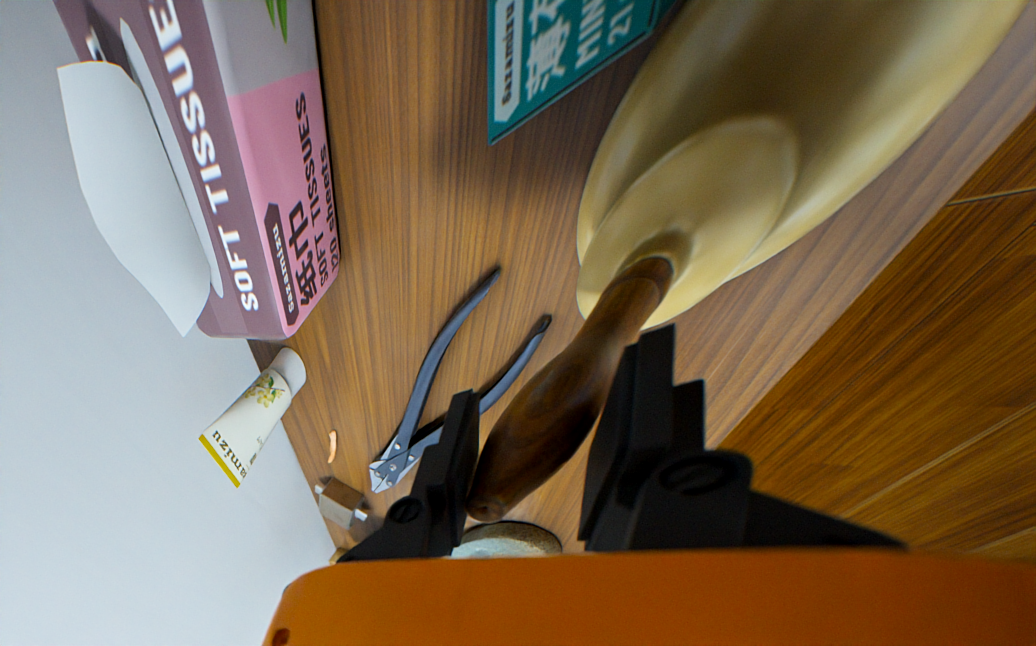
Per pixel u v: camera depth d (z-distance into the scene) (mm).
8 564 245
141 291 224
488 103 106
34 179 172
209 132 124
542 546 258
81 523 267
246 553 424
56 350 208
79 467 247
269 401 258
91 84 116
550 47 93
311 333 236
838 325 498
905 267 435
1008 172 362
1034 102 76
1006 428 489
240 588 449
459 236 149
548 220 131
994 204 378
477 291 154
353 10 117
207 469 326
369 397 253
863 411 551
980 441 511
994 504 553
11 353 195
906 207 92
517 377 183
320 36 125
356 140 143
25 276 185
